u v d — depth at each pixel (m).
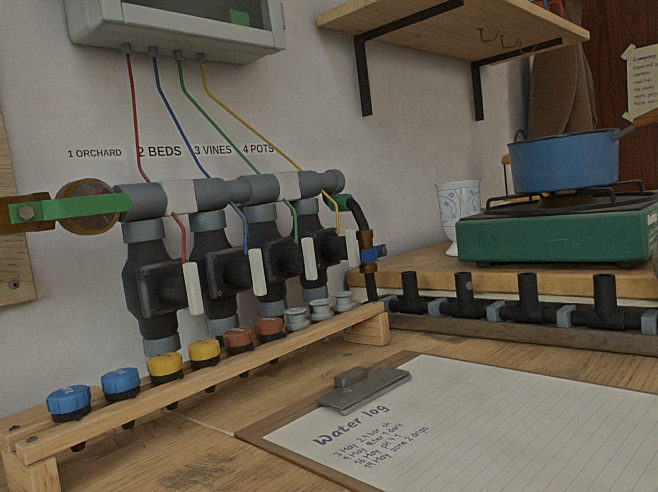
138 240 0.551
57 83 0.586
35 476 0.323
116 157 0.634
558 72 1.439
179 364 0.420
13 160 0.552
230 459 0.377
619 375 0.440
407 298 0.686
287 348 0.490
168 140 0.689
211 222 0.616
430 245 1.141
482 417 0.386
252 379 0.542
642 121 0.683
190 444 0.410
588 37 1.230
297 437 0.391
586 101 1.454
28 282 0.546
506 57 1.266
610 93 1.664
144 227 0.552
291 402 0.469
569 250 0.690
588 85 1.511
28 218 0.449
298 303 0.863
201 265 0.610
